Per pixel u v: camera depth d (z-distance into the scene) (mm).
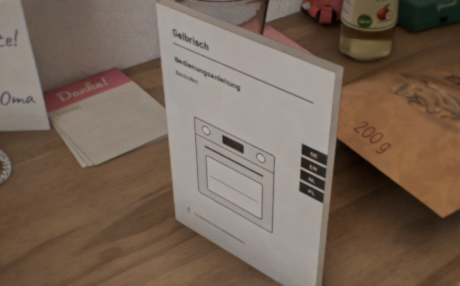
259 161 480
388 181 637
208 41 453
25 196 623
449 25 878
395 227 589
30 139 691
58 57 748
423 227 589
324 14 860
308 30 872
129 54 799
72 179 641
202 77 475
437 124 600
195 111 500
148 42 806
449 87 655
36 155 671
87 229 589
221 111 480
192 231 586
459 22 884
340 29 810
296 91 422
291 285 530
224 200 533
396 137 593
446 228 588
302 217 480
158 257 562
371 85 660
